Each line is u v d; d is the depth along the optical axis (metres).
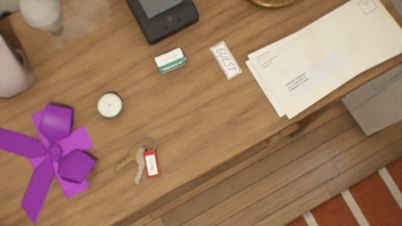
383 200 1.441
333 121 1.501
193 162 0.671
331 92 0.694
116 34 0.715
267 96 0.691
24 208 0.657
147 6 0.686
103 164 0.671
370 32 0.708
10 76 0.642
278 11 0.723
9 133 0.681
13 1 0.740
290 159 1.474
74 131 0.681
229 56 0.706
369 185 1.451
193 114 0.687
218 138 0.679
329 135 1.491
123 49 0.710
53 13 0.627
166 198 1.281
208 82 0.698
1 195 0.662
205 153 0.674
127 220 1.268
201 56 0.707
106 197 0.661
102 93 0.695
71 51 0.709
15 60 0.643
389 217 1.430
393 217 1.430
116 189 0.663
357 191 1.447
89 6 0.726
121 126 0.683
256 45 0.711
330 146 1.483
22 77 0.657
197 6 0.725
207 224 1.431
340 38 0.707
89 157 0.656
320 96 0.686
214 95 0.694
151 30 0.683
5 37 0.655
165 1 0.688
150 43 0.696
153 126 0.683
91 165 0.650
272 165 1.470
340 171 1.465
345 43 0.705
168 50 0.709
